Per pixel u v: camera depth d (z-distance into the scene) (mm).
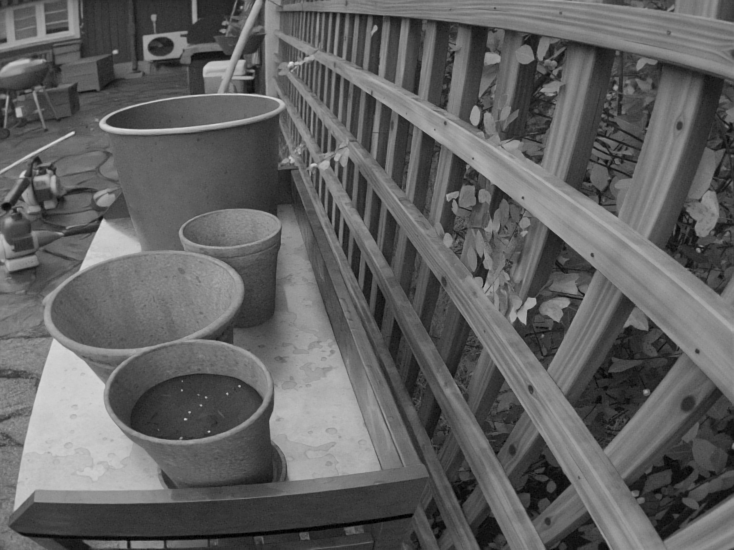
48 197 2610
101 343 555
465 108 616
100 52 7354
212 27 4085
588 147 412
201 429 381
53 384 571
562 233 410
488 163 522
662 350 751
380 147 1011
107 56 6828
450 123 600
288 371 622
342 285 642
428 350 786
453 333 723
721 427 539
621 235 340
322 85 1571
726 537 239
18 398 1436
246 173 724
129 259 564
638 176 339
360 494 390
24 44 6804
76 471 457
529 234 501
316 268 782
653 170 322
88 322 538
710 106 268
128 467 472
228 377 436
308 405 572
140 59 7644
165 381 428
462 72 590
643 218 341
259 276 639
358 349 536
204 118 861
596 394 714
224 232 690
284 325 703
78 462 468
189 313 608
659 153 312
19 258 2095
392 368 1014
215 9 7310
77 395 559
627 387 810
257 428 357
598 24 305
